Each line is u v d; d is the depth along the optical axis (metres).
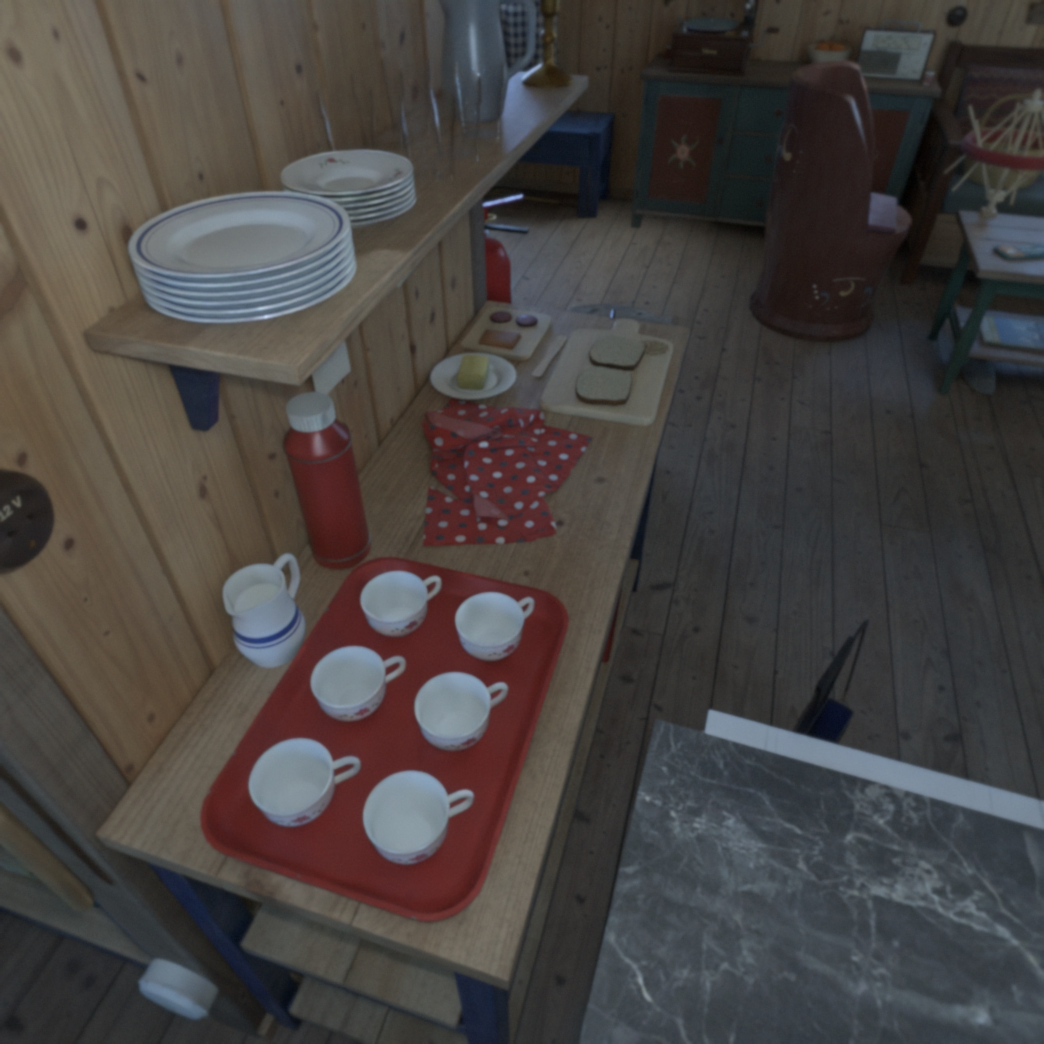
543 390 1.403
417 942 0.699
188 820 0.789
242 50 0.769
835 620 1.980
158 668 0.831
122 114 0.645
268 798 0.781
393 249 0.762
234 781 0.807
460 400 1.377
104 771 0.777
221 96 0.753
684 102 3.559
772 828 0.670
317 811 0.752
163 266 0.605
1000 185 2.658
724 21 3.498
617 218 4.120
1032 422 2.640
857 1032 0.554
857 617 1.986
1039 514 2.281
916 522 2.260
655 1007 0.567
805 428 2.628
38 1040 1.297
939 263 3.372
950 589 2.057
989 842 0.658
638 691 1.821
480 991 0.795
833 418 2.672
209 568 0.887
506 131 1.073
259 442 0.936
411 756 0.840
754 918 0.614
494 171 0.950
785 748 0.732
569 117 4.014
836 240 2.792
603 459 1.244
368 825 0.726
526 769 0.829
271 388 0.939
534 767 0.830
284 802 0.792
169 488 0.792
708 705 1.789
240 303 0.628
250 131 0.816
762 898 0.625
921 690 1.814
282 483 1.007
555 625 0.965
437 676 0.847
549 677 0.886
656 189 3.855
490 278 1.693
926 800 0.687
